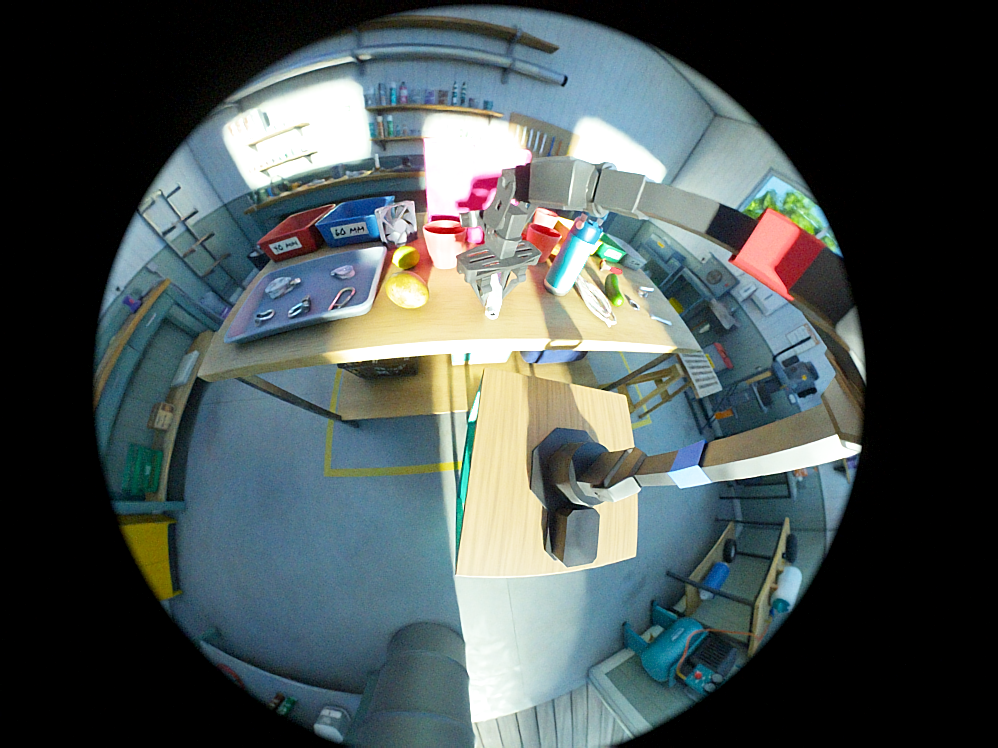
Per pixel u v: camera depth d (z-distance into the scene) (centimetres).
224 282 103.9
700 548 81.9
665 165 98.2
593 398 44.0
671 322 51.6
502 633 58.4
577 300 42.5
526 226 63.5
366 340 28.8
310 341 27.1
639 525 92.5
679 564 77.0
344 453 91.7
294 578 53.0
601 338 37.5
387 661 33.0
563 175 7.9
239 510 59.0
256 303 28.0
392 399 90.5
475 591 69.9
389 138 85.9
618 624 58.7
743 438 7.5
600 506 32.6
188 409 69.3
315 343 27.1
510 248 21.6
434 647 42.8
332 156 88.9
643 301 52.5
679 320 55.0
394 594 63.1
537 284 42.4
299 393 100.7
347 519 76.7
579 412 41.7
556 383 44.2
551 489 32.6
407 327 31.0
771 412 76.1
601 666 41.2
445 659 37.6
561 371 113.0
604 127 81.3
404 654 36.5
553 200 9.8
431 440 103.6
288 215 122.9
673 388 155.8
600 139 95.0
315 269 35.0
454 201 37.2
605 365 148.9
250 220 101.4
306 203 100.2
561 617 63.9
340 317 28.9
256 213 81.9
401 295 27.4
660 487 106.3
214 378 21.8
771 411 76.2
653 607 60.5
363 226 38.3
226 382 89.6
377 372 83.3
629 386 143.7
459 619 61.0
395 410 88.4
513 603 68.0
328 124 59.2
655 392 80.2
